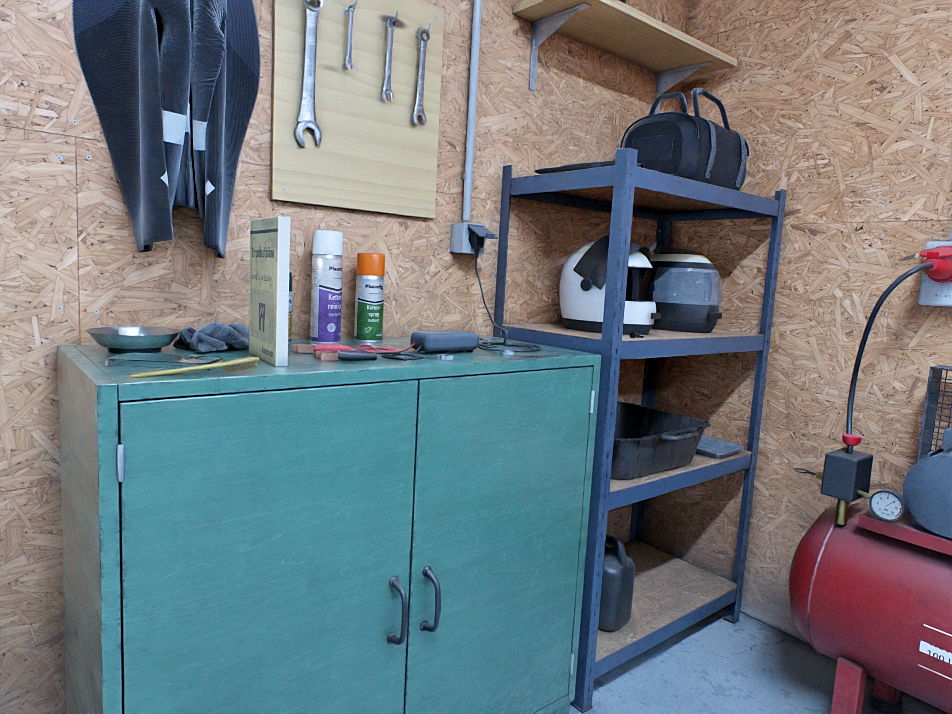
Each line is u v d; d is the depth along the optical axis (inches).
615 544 68.15
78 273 44.82
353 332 59.15
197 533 35.91
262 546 38.48
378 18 56.04
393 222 60.34
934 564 52.43
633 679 67.28
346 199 56.32
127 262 46.64
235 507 37.11
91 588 35.58
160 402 33.78
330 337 53.07
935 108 63.81
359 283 55.47
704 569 85.67
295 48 51.78
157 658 35.40
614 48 74.23
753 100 78.26
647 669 69.15
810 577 57.74
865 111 68.71
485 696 52.63
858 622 54.39
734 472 74.93
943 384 64.07
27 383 43.72
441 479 46.67
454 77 62.58
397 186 59.42
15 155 41.71
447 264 64.97
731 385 81.77
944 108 63.23
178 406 34.39
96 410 32.14
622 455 62.75
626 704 63.23
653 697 64.53
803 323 74.52
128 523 33.55
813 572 57.49
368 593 43.86
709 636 76.34
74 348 43.42
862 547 56.17
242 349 47.40
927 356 65.05
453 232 64.27
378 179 58.07
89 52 43.38
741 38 79.18
